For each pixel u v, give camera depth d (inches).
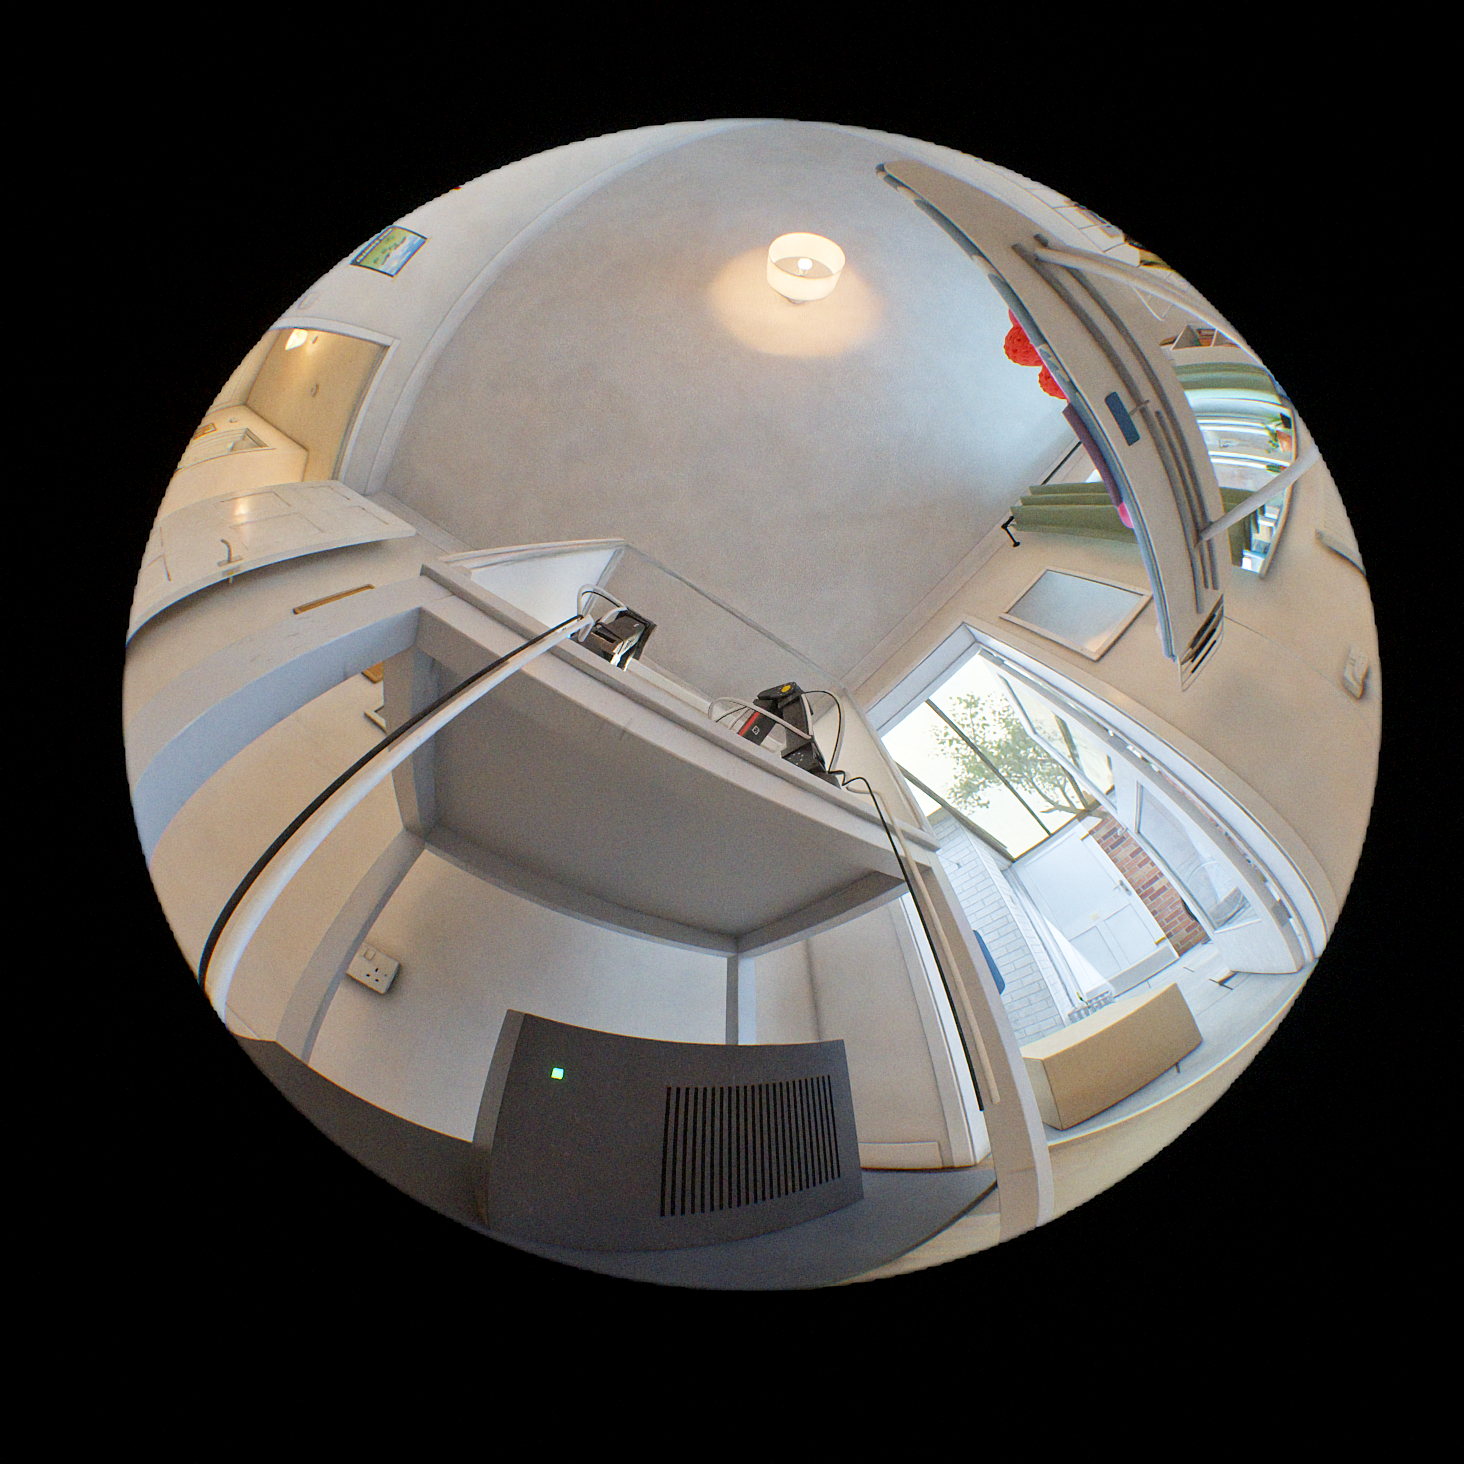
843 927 43.01
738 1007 20.69
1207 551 10.36
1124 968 51.39
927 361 41.12
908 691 69.14
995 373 39.99
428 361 30.46
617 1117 4.96
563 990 22.26
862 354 41.82
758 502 60.62
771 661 80.55
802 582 70.12
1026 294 4.69
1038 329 6.03
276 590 19.53
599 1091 5.57
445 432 43.77
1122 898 68.22
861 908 19.78
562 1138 3.44
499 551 13.47
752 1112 6.82
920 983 28.08
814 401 48.58
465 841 18.66
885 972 32.85
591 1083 5.71
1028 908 100.14
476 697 6.04
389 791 23.83
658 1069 7.25
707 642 77.56
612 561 32.28
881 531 63.57
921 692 68.89
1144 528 11.08
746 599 72.12
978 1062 7.37
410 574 45.16
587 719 10.75
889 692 69.48
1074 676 34.04
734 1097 7.25
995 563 59.94
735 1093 7.42
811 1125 6.80
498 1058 6.55
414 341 22.71
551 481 55.18
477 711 12.75
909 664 68.02
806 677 83.08
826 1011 34.16
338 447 28.20
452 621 8.79
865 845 15.14
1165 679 22.38
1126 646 28.52
